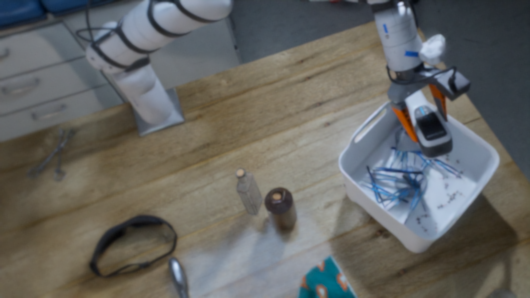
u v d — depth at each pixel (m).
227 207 1.216
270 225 1.188
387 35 0.846
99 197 1.239
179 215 1.208
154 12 0.884
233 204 1.220
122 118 1.368
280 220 1.117
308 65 1.463
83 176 1.272
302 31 2.695
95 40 1.076
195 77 2.356
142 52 0.998
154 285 1.119
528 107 2.392
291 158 1.289
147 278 1.128
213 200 1.228
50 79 2.000
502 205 1.209
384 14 0.842
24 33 1.794
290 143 1.314
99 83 2.120
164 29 0.897
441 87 0.802
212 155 1.298
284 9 2.791
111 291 1.115
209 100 1.397
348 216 1.197
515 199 1.217
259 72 1.451
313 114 1.365
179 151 1.307
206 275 1.127
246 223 1.193
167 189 1.247
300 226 1.186
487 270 1.124
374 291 1.101
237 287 1.111
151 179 1.263
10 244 1.181
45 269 1.146
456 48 2.608
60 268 1.147
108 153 1.308
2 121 2.086
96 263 1.136
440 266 1.129
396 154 1.245
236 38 2.673
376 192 1.187
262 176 1.261
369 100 1.389
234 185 1.249
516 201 1.214
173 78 2.300
